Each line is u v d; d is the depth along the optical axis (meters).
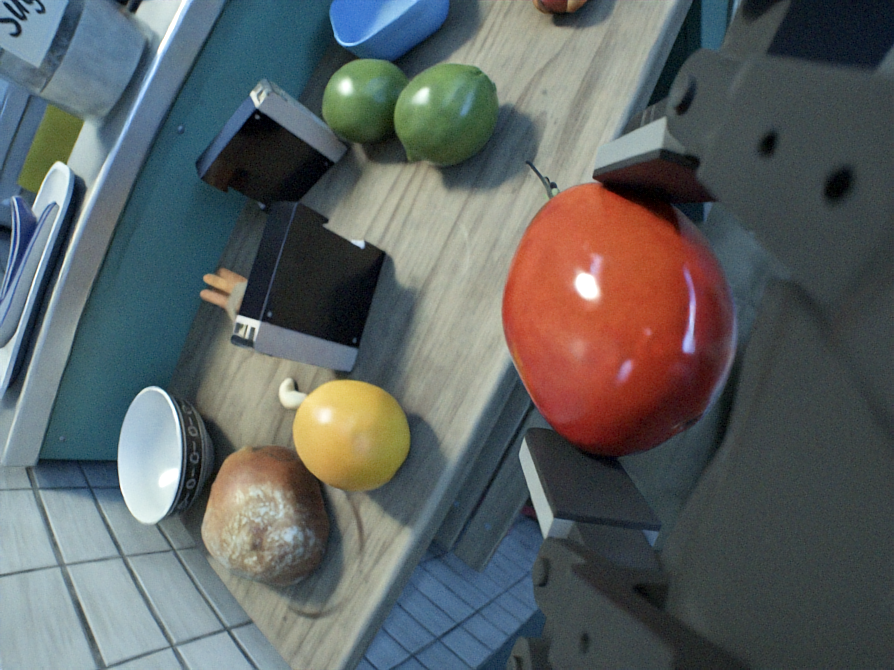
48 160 0.923
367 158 0.357
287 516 0.282
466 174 0.305
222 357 0.409
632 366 0.079
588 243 0.087
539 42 0.293
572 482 0.090
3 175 0.911
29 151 0.892
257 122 0.312
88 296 0.347
